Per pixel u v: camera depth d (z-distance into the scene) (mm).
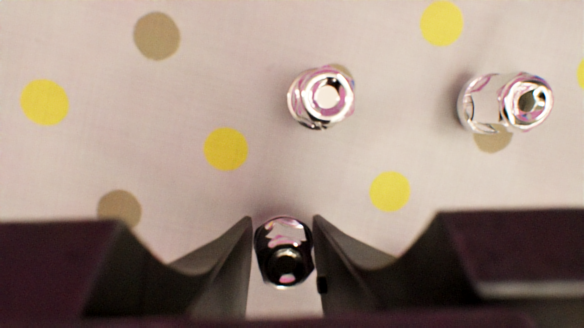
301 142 156
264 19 148
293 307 167
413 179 162
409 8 151
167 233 158
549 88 124
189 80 149
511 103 124
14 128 147
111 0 143
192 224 158
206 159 154
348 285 85
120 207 155
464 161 162
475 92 140
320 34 150
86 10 143
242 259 121
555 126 163
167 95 150
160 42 146
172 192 155
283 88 152
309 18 149
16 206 152
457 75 157
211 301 77
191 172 155
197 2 145
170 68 148
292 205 160
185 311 62
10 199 151
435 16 152
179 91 150
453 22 153
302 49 151
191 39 147
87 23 144
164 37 146
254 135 154
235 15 147
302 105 120
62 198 153
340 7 149
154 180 154
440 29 153
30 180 151
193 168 155
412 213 164
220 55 149
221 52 149
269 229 142
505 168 164
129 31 145
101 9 143
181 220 157
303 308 167
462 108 146
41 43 143
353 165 159
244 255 125
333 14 149
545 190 167
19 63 144
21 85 145
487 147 162
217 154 154
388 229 164
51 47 144
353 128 157
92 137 150
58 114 148
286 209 160
